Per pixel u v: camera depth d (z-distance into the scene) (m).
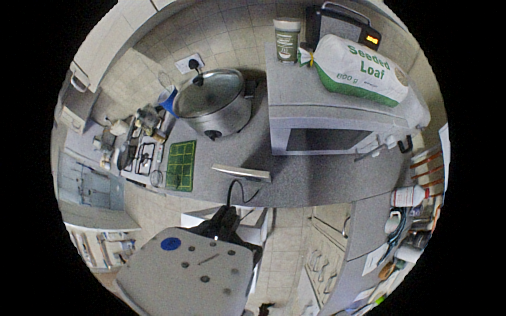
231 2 0.201
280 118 0.215
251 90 0.385
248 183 0.443
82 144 0.498
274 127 0.248
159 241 0.071
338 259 0.360
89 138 0.637
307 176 0.411
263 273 0.958
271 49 0.291
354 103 0.192
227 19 0.276
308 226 1.071
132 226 1.236
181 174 0.504
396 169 0.306
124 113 0.777
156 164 0.558
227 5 0.213
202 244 0.081
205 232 0.113
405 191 0.192
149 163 0.602
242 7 0.226
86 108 0.256
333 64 0.141
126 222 1.220
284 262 0.973
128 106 0.696
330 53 0.132
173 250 0.065
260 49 0.420
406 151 0.231
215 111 0.347
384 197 0.295
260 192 0.425
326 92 0.211
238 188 0.444
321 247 0.616
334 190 0.373
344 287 0.184
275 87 0.235
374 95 0.153
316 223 0.824
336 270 0.328
